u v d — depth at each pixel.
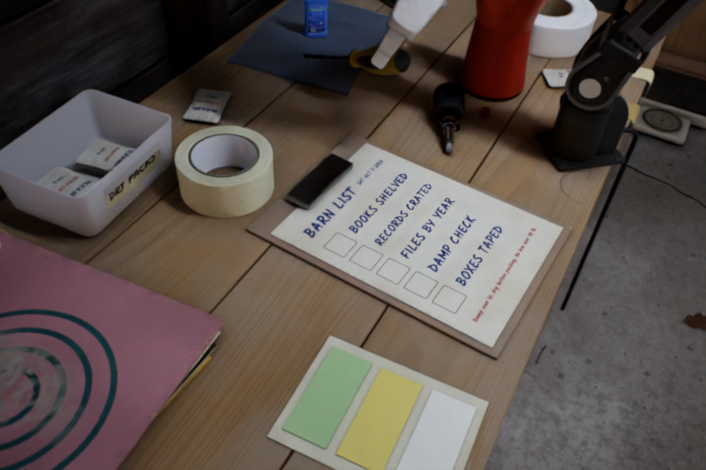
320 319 0.695
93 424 0.581
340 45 1.084
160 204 0.801
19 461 0.555
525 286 0.738
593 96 0.813
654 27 0.748
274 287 0.722
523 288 0.735
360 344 0.677
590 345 1.636
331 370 0.649
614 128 0.883
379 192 0.832
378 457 0.590
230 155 0.845
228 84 0.988
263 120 0.931
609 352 1.625
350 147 0.894
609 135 0.890
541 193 0.857
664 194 2.057
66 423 0.581
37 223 0.767
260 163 0.788
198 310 0.674
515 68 0.966
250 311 0.697
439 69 1.052
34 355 0.626
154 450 0.585
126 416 0.589
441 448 0.599
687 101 2.326
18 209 0.781
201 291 0.712
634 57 0.762
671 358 1.623
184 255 0.746
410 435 0.608
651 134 2.243
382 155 0.884
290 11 1.153
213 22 1.051
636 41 0.767
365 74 1.029
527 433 1.459
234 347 0.665
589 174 0.891
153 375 0.619
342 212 0.803
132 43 1.046
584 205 0.846
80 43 0.954
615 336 1.660
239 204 0.781
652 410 1.518
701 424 1.501
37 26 0.879
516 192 0.856
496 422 0.624
